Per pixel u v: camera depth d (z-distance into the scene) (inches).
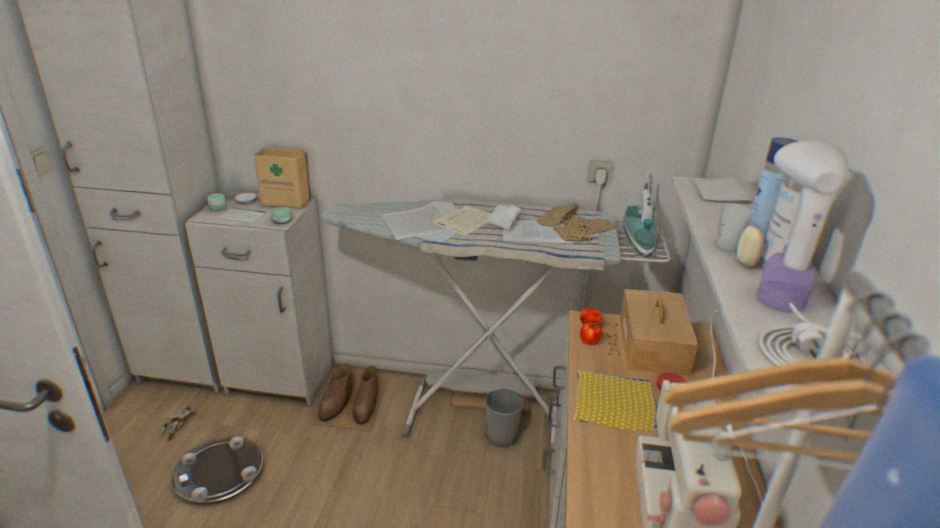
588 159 88.58
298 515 84.65
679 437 45.33
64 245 90.69
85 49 78.62
